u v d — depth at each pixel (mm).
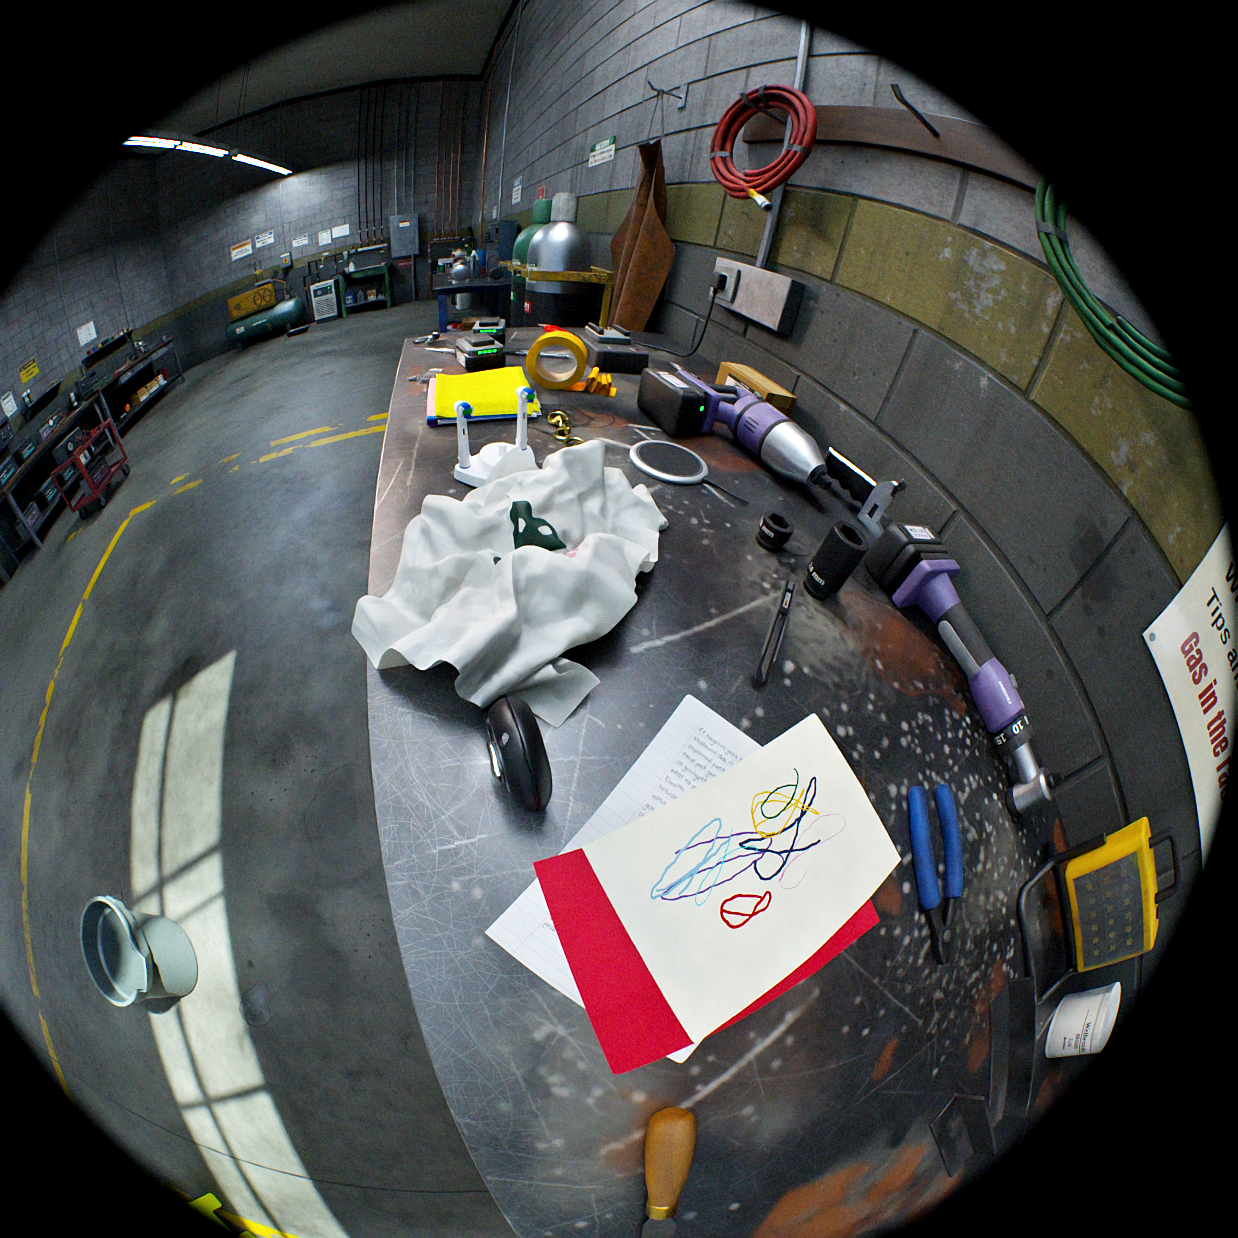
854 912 204
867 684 317
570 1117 130
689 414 491
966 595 396
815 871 223
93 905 430
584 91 581
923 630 368
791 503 466
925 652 348
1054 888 177
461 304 3756
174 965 539
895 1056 129
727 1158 102
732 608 349
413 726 266
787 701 300
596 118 661
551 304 1185
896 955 182
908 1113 86
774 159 321
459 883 213
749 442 500
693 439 529
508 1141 115
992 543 338
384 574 338
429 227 4189
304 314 4475
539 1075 147
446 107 2104
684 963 191
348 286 4633
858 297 388
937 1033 130
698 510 426
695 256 696
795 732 283
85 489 1626
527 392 374
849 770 267
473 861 221
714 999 176
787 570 388
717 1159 102
